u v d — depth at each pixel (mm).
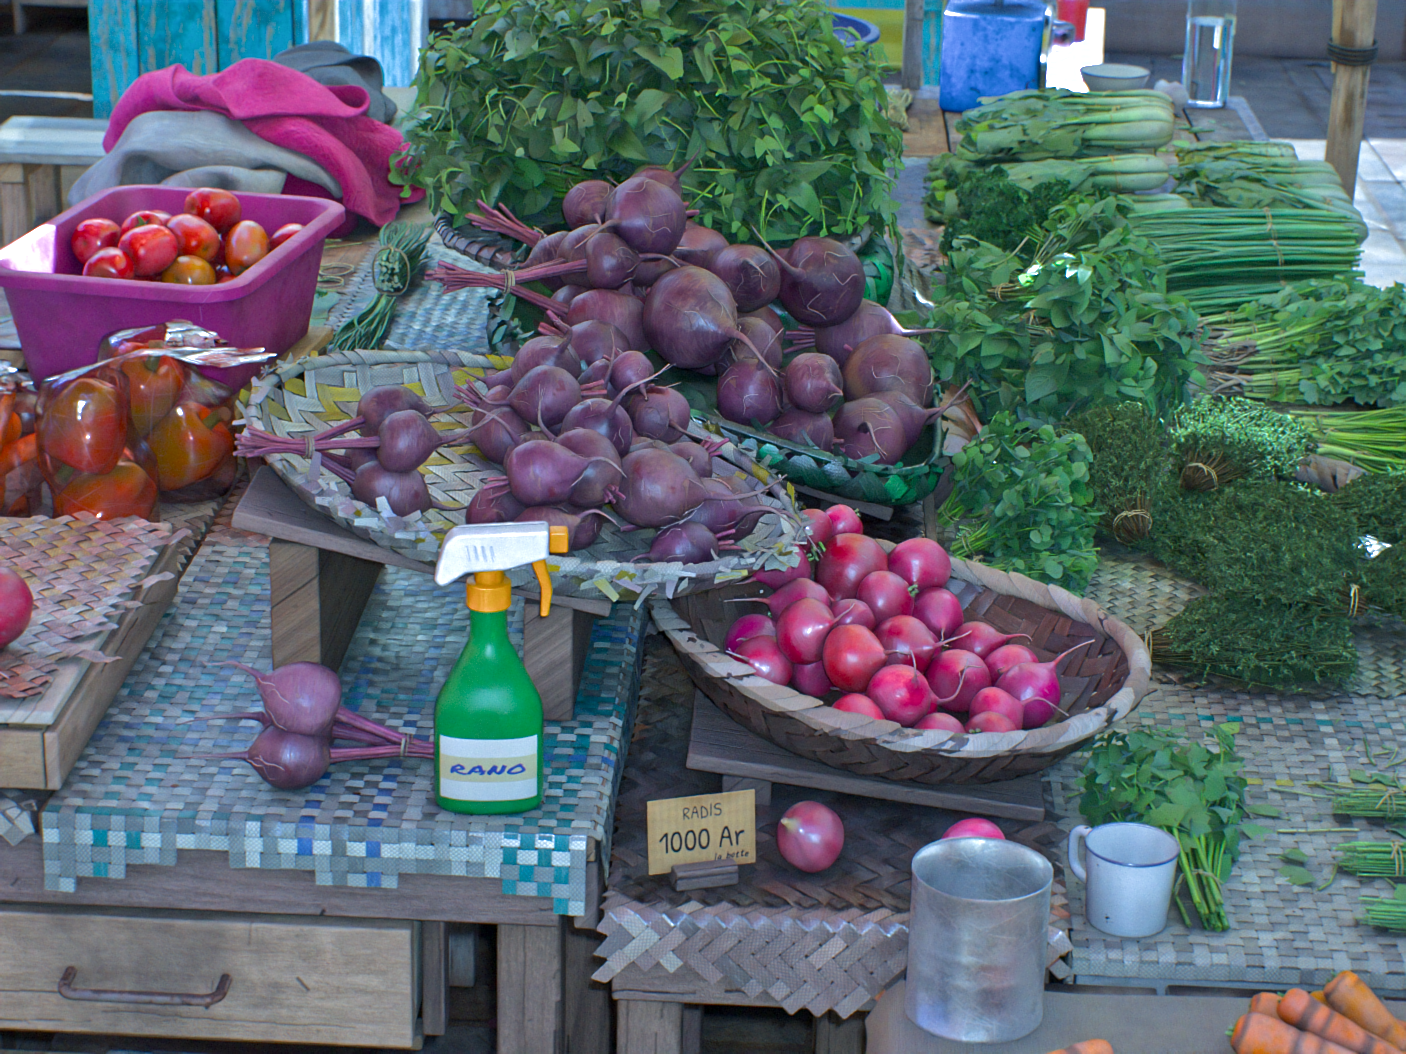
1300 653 2616
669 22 3221
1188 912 2230
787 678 2406
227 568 2643
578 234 2852
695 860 2206
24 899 2204
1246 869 2300
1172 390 3272
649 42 3193
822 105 3228
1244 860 2316
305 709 2182
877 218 3421
